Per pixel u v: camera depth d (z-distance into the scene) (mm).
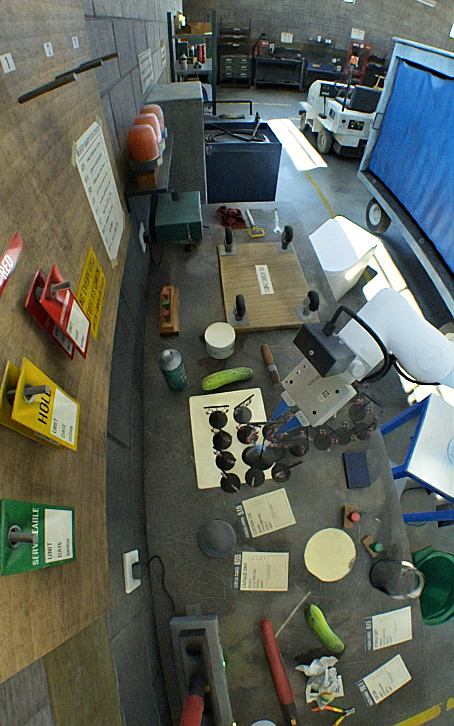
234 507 748
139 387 880
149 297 1090
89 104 427
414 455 822
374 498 766
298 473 800
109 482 532
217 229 1311
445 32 4542
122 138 747
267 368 936
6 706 117
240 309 905
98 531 398
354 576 657
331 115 3465
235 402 897
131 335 843
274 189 2264
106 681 284
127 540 559
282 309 1055
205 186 1470
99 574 360
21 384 225
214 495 761
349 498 766
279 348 1001
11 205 249
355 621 592
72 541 259
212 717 395
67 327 328
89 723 200
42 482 283
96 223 525
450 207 1619
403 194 2079
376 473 803
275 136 2006
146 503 738
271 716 453
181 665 493
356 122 3124
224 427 857
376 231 2724
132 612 473
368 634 570
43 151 299
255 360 974
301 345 360
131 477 685
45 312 310
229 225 1291
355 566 671
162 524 713
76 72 287
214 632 544
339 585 646
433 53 1183
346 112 3034
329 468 809
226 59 5370
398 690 472
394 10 4278
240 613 607
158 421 857
